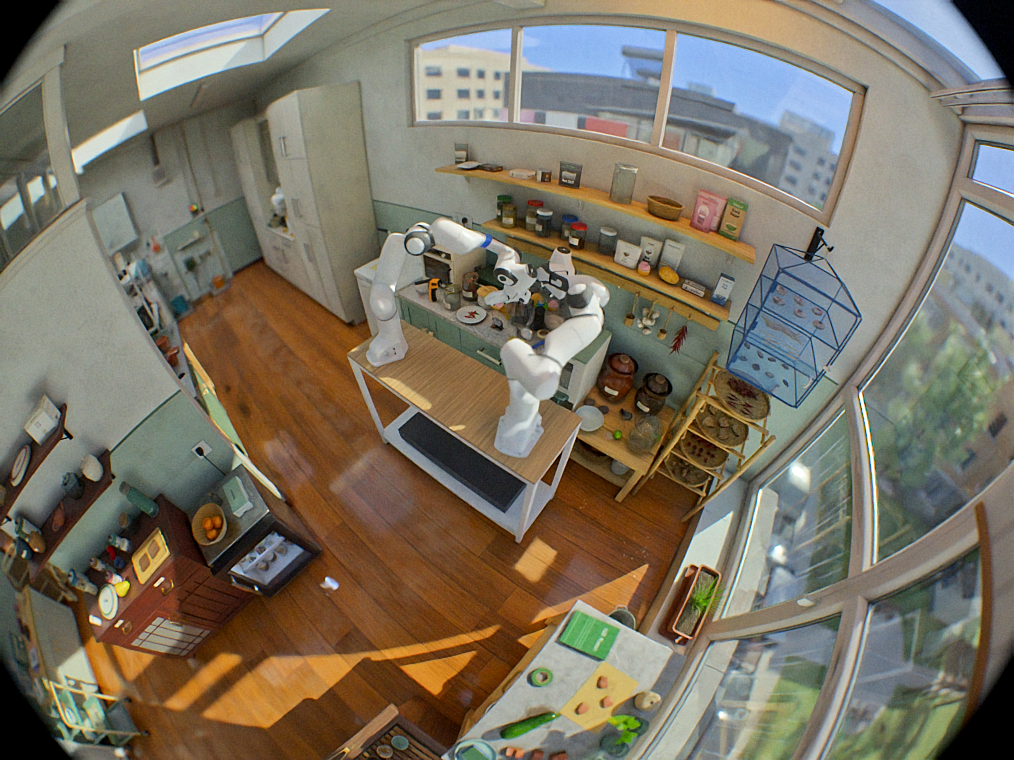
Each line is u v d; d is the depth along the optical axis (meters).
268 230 3.249
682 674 1.035
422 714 0.926
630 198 1.421
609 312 1.902
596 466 2.075
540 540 1.822
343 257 2.704
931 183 0.377
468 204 2.056
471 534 1.837
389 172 2.298
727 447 1.416
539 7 0.956
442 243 1.265
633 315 1.756
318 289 3.155
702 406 1.363
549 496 1.894
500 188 1.835
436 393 1.469
